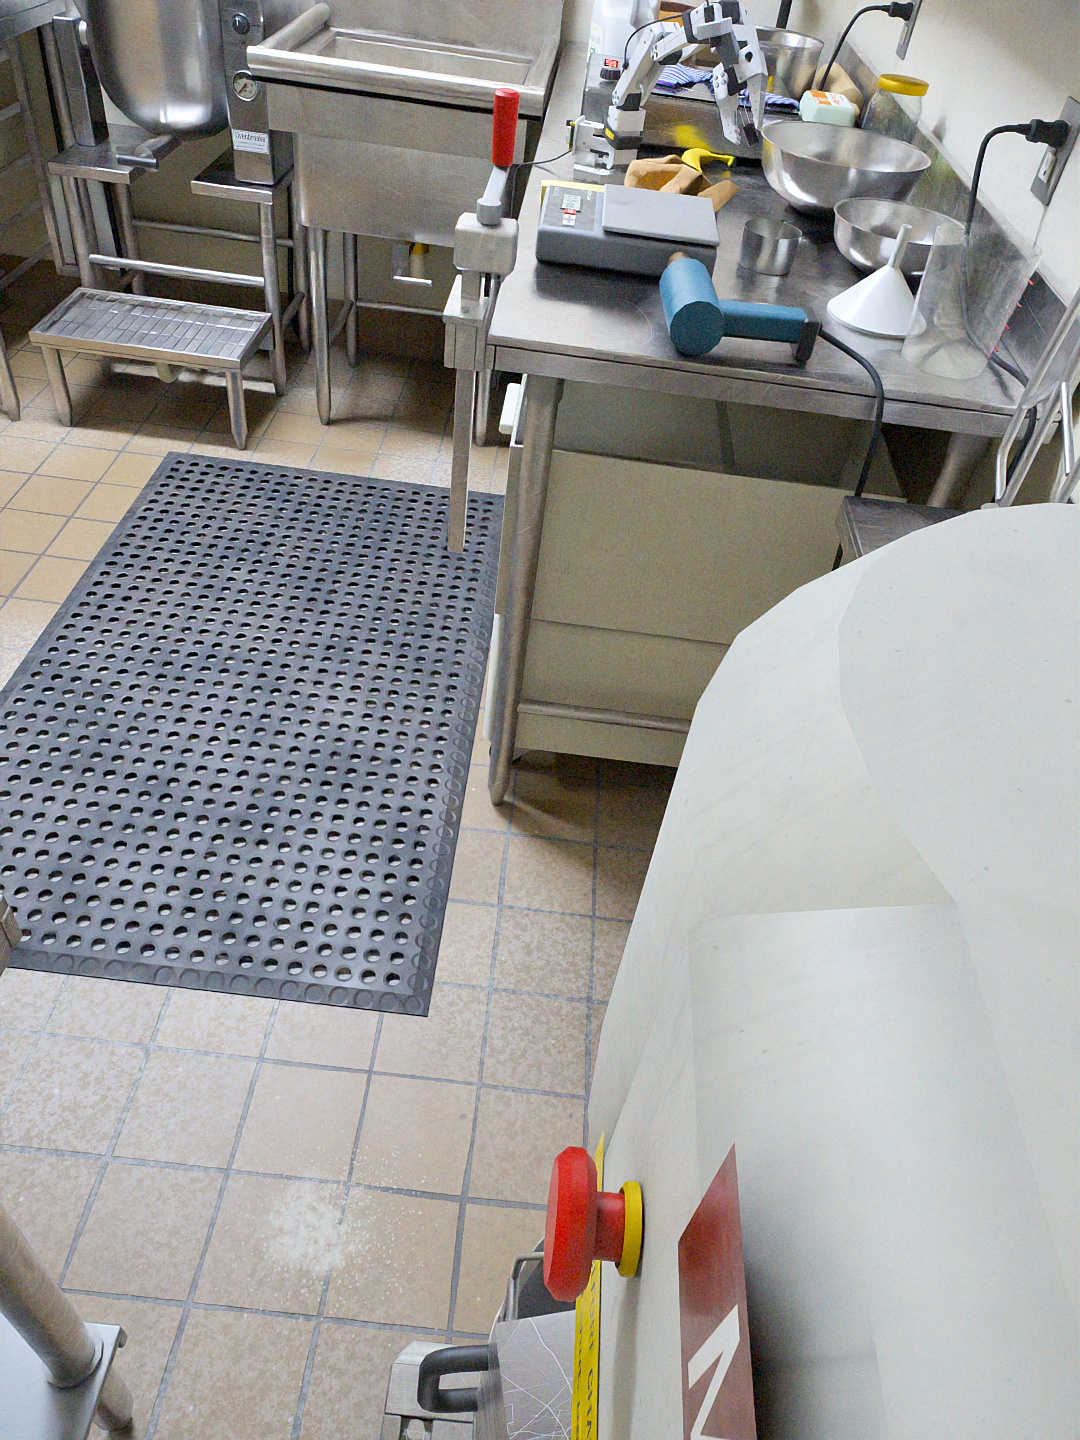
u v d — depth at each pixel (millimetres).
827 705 247
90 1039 1431
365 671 2048
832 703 246
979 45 1637
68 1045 1421
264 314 2664
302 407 2847
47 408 2687
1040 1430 142
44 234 2982
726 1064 213
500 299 1257
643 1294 242
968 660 259
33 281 3072
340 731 1916
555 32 2506
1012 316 1318
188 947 1543
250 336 2558
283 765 1837
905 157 1687
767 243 1404
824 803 232
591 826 1826
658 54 1469
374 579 2296
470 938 1624
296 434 2733
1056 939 197
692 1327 189
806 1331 170
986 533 310
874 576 286
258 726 1902
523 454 1346
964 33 1712
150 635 2056
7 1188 1276
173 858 1660
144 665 1989
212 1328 1190
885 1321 163
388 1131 1382
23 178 2878
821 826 230
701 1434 174
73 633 2034
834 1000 206
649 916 306
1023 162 1417
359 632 2136
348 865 1690
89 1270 1219
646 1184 256
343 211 2357
